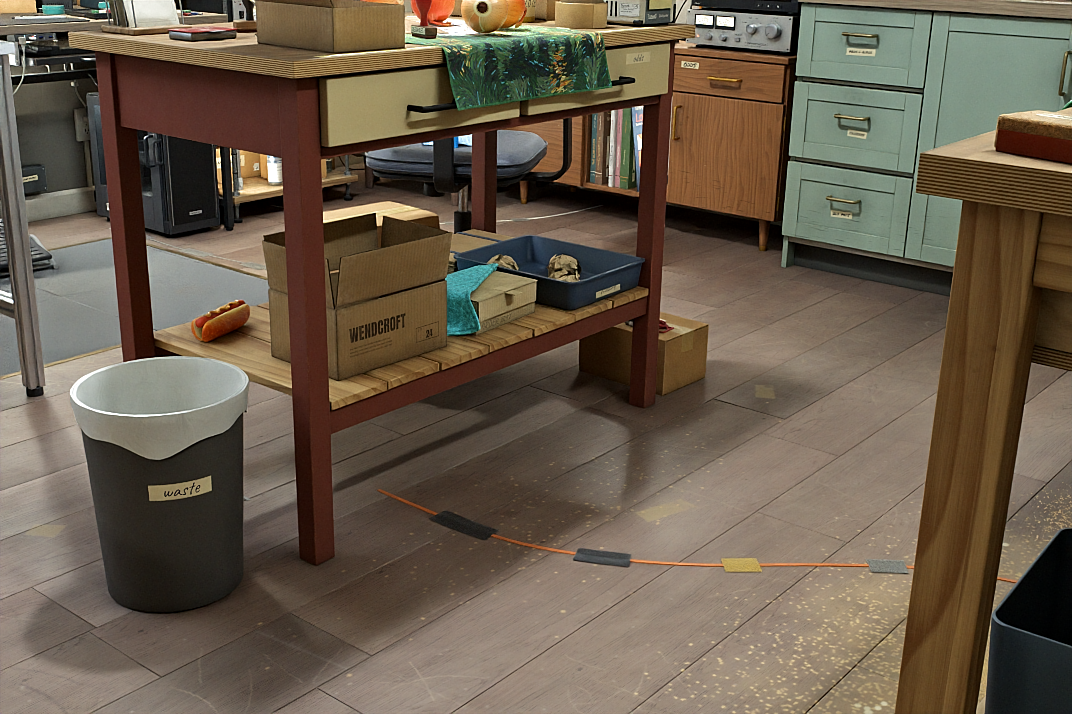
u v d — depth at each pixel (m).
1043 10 3.391
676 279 3.968
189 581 2.008
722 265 4.138
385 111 2.037
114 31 2.192
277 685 1.837
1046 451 2.721
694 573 2.179
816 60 3.866
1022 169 1.046
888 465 2.633
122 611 2.021
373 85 2.004
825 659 1.933
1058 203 1.034
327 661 1.899
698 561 2.220
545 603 2.073
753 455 2.668
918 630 1.236
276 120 1.971
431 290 2.331
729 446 2.712
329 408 2.114
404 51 2.024
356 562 2.191
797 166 3.988
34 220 4.521
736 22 4.160
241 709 1.780
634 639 1.975
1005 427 1.130
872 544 2.295
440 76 2.118
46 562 2.167
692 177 4.365
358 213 3.097
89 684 1.829
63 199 4.591
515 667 1.894
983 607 1.201
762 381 3.099
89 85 4.583
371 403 2.202
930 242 3.774
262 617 2.013
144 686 1.828
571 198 5.079
